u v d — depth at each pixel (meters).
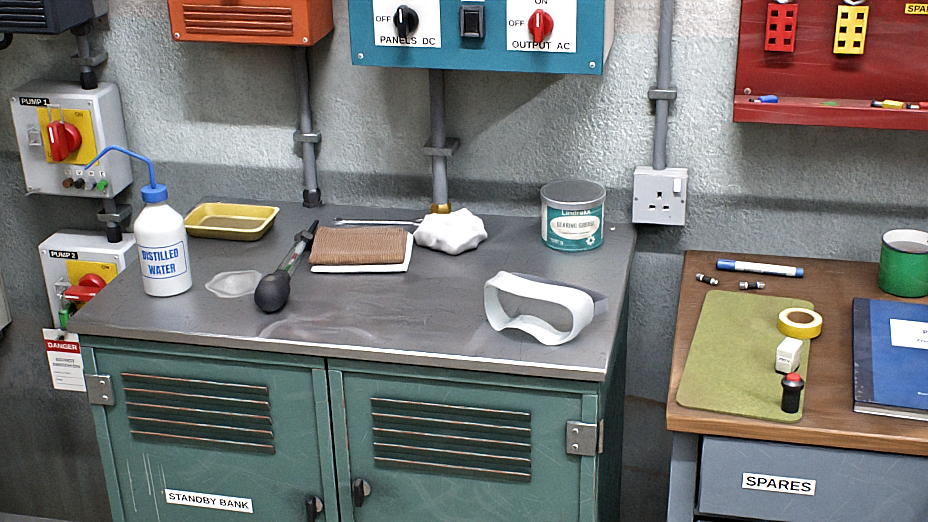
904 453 1.438
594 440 1.567
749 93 1.796
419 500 1.683
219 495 1.760
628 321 2.025
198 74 1.997
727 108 1.828
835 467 1.471
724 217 1.906
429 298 1.707
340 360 1.602
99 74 2.037
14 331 2.326
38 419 2.412
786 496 1.504
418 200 2.011
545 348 1.566
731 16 1.766
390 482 1.680
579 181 1.889
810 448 1.467
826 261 1.886
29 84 2.032
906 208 1.836
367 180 2.015
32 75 2.067
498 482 1.639
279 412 1.668
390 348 1.575
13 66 2.067
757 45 1.763
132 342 1.664
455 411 1.598
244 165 2.054
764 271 1.840
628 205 1.933
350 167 2.011
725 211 1.902
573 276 1.764
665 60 1.795
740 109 1.715
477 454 1.617
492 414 1.586
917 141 1.788
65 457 2.442
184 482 1.763
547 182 1.946
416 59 1.728
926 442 1.424
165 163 2.086
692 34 1.790
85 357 1.694
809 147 1.827
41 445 2.442
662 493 2.164
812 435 1.453
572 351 1.557
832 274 1.842
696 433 1.511
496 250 1.854
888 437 1.433
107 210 2.095
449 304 1.688
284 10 1.793
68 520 2.519
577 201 1.816
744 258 1.902
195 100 2.019
